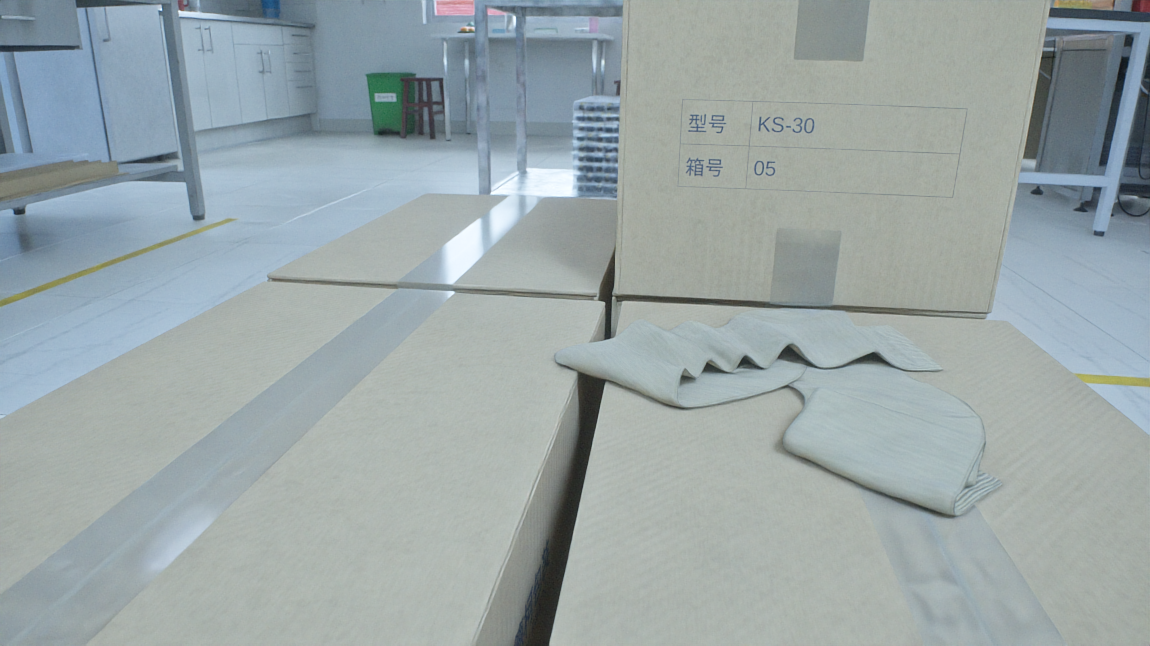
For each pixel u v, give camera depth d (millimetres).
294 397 401
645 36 517
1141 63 2400
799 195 539
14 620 234
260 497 309
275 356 457
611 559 274
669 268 571
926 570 267
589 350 438
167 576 259
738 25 506
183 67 2502
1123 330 1644
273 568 266
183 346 471
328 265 661
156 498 306
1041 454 349
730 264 563
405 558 273
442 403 398
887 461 323
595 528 293
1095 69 2973
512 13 2113
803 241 550
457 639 234
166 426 367
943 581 261
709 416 387
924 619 243
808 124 522
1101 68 2927
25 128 3864
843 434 341
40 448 343
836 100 514
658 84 526
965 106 504
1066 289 1952
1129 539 284
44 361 1403
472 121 5892
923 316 545
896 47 497
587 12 2207
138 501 303
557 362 446
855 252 548
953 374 442
